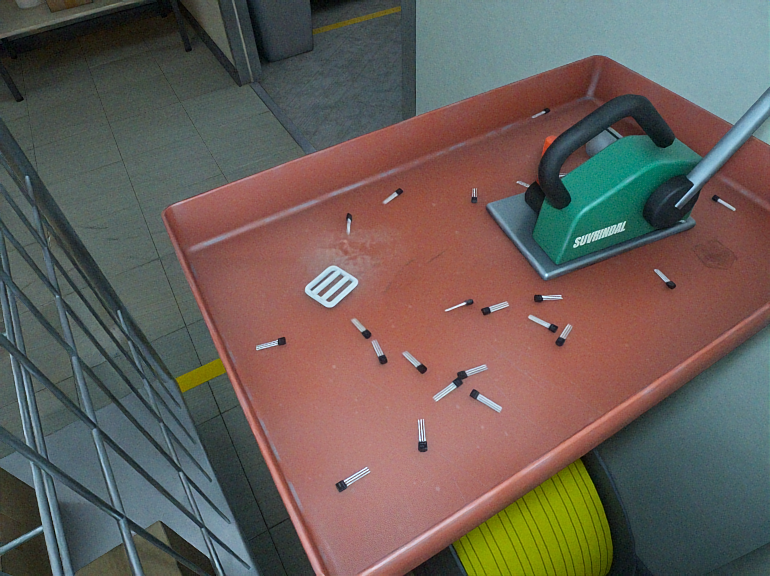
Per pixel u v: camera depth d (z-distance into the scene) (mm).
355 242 368
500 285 337
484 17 706
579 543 547
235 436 1190
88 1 2283
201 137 2014
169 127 2071
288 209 390
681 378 263
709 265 342
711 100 474
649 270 341
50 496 333
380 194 402
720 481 665
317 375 298
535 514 532
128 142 2012
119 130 2075
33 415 373
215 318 326
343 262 356
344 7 2811
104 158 1947
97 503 355
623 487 881
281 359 306
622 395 282
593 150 358
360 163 397
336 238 371
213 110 2141
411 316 323
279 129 2026
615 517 553
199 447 1001
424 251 360
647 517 851
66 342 475
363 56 2411
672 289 330
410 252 360
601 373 292
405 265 352
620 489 892
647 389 238
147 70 2413
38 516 855
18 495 822
